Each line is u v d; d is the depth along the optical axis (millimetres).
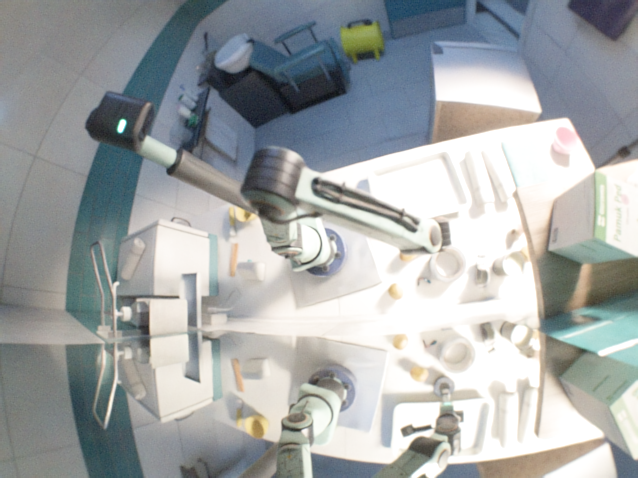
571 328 130
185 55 1571
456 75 690
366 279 679
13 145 491
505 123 642
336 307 714
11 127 471
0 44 322
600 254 126
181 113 1410
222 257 1027
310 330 559
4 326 214
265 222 337
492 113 637
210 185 389
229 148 1857
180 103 1497
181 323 546
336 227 773
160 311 499
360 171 786
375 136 1731
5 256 453
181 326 544
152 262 728
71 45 673
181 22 1524
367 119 1805
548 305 201
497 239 503
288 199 214
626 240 87
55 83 641
